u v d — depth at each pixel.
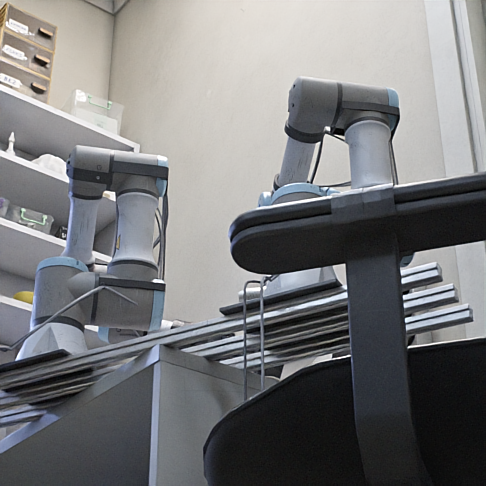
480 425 0.974
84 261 1.844
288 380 0.998
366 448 0.911
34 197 3.041
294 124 1.660
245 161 2.669
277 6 2.787
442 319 1.411
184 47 3.181
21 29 3.116
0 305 2.682
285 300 1.392
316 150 2.421
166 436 1.402
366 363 0.934
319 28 2.578
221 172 2.753
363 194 0.983
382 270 0.975
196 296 2.658
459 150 1.996
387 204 0.970
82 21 3.628
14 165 2.898
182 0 3.302
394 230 0.991
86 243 1.840
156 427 1.403
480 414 0.971
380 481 0.919
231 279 2.547
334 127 1.666
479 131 1.984
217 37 3.020
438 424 0.980
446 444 0.987
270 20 2.794
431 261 1.985
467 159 1.970
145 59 3.395
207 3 3.145
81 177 1.783
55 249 2.884
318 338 1.498
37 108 3.027
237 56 2.883
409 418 0.899
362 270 0.982
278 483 1.029
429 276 1.297
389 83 2.271
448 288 1.352
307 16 2.643
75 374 1.607
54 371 1.547
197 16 3.174
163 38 3.330
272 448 1.008
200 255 2.707
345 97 1.634
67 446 1.760
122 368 1.526
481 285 1.839
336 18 2.529
